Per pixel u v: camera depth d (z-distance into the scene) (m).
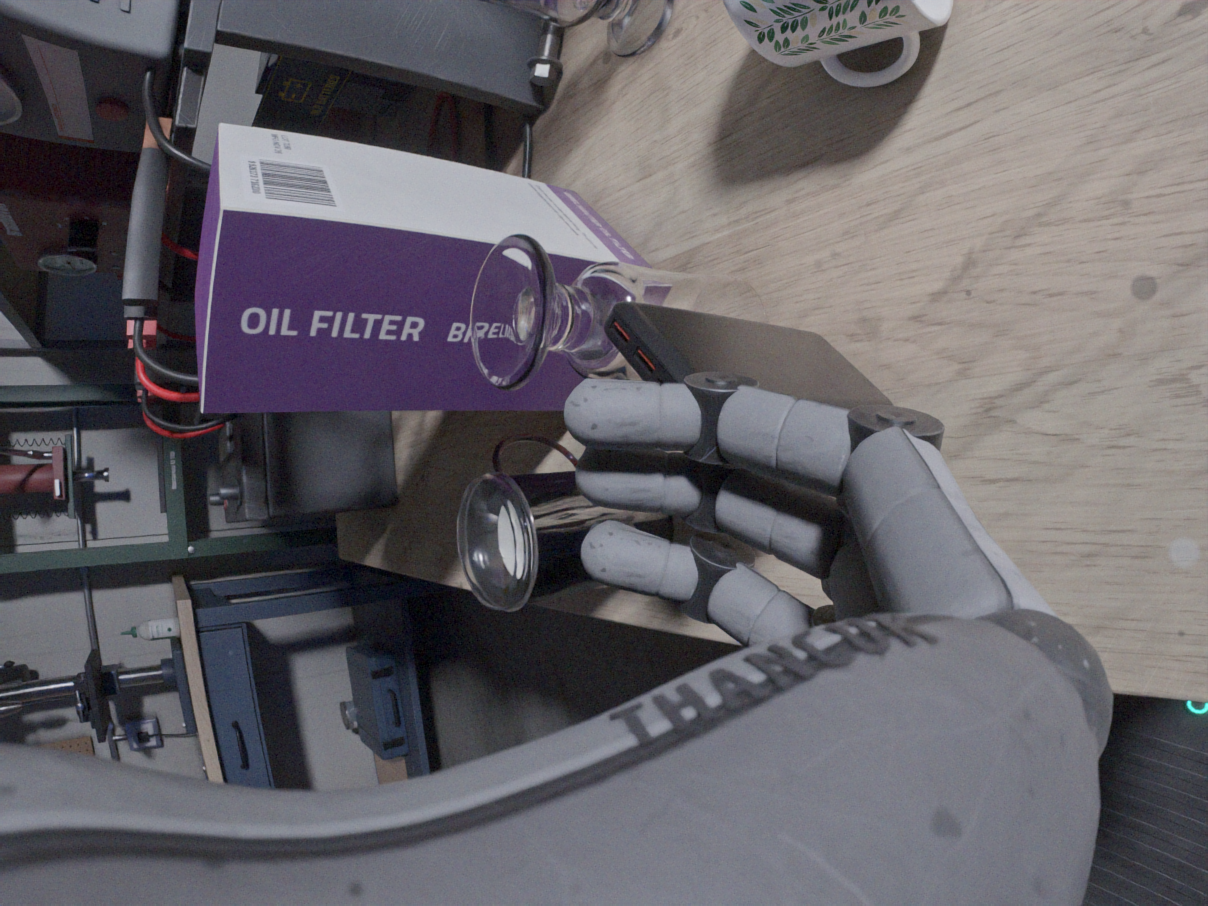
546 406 0.461
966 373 0.266
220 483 2.083
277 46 0.369
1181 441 0.197
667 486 0.125
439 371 0.385
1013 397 0.250
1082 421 0.228
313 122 0.774
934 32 0.257
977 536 0.060
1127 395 0.212
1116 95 0.202
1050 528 0.240
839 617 0.092
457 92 0.472
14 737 1.525
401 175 0.355
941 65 0.258
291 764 2.134
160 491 1.667
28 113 0.374
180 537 1.700
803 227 0.329
